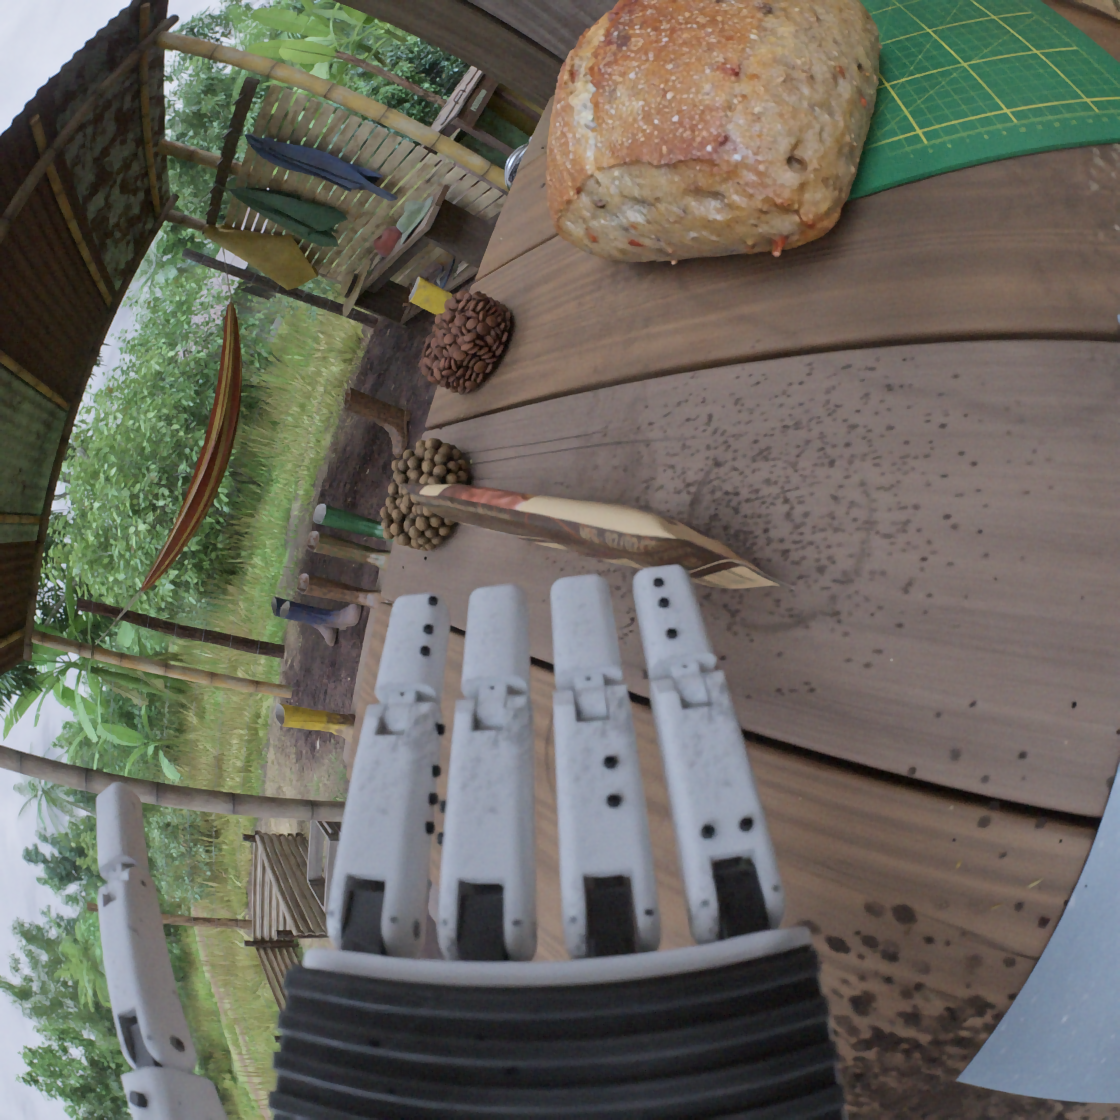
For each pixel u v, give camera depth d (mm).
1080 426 94
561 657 113
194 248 25632
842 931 117
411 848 82
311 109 1635
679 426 220
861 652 142
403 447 2663
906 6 122
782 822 146
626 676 212
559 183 203
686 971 52
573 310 302
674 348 231
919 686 125
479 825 83
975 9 85
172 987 63
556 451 281
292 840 2732
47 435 2174
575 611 121
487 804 86
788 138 126
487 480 328
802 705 153
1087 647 86
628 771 89
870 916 113
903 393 145
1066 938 60
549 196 218
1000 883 86
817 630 156
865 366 157
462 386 360
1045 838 81
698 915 67
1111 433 85
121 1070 10991
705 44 119
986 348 121
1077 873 68
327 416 4428
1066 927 62
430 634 122
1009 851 88
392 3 325
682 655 108
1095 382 89
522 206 409
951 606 123
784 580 169
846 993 106
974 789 104
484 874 76
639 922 67
